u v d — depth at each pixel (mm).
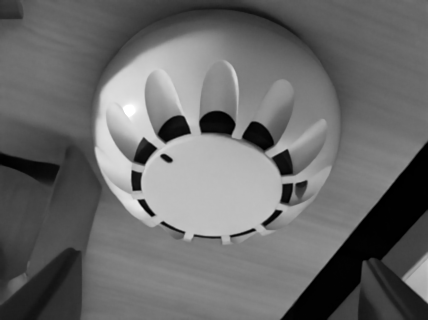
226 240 249
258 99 211
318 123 227
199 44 215
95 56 250
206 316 366
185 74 211
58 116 271
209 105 215
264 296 351
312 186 242
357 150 277
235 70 211
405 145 275
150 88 217
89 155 285
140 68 219
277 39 223
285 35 233
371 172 286
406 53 244
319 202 300
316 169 230
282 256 327
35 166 291
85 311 366
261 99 211
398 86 254
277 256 327
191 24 221
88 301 360
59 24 241
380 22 235
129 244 325
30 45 247
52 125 274
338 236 315
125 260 334
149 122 214
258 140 217
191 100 210
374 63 247
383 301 100
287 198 236
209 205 234
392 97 258
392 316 96
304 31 239
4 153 286
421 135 271
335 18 235
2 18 221
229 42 216
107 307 363
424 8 231
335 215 305
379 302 102
